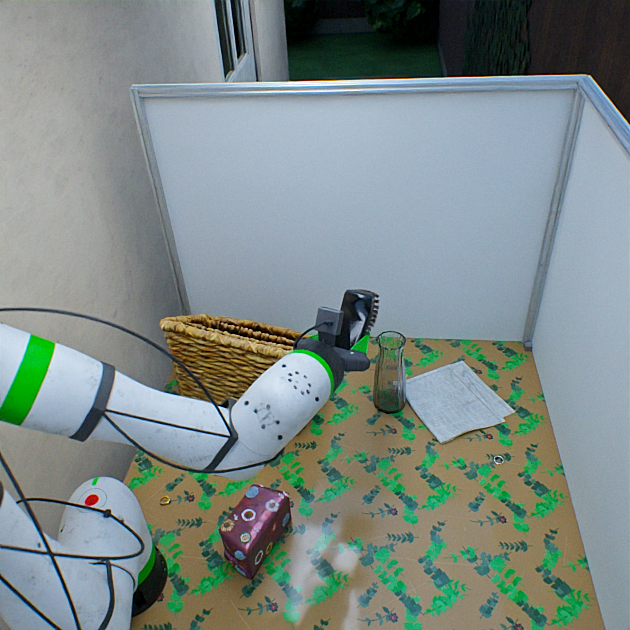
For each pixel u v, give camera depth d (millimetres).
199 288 1687
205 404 965
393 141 1368
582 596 1112
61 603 811
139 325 1740
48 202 1264
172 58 1962
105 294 1526
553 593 1119
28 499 1051
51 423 835
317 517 1271
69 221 1348
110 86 1532
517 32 2573
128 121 1641
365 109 1332
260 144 1409
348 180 1437
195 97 1360
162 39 1873
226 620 1115
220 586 1166
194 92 1338
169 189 1508
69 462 1375
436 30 7319
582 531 1197
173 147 1439
